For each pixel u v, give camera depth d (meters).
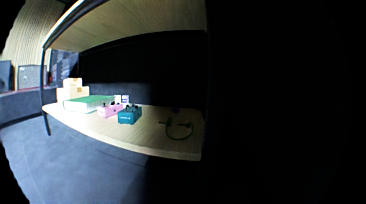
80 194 0.188
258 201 0.172
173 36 0.594
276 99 0.240
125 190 0.294
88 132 0.271
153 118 0.446
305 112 0.116
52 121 0.689
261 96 0.331
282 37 0.173
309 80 0.103
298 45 0.118
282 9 0.123
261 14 0.238
